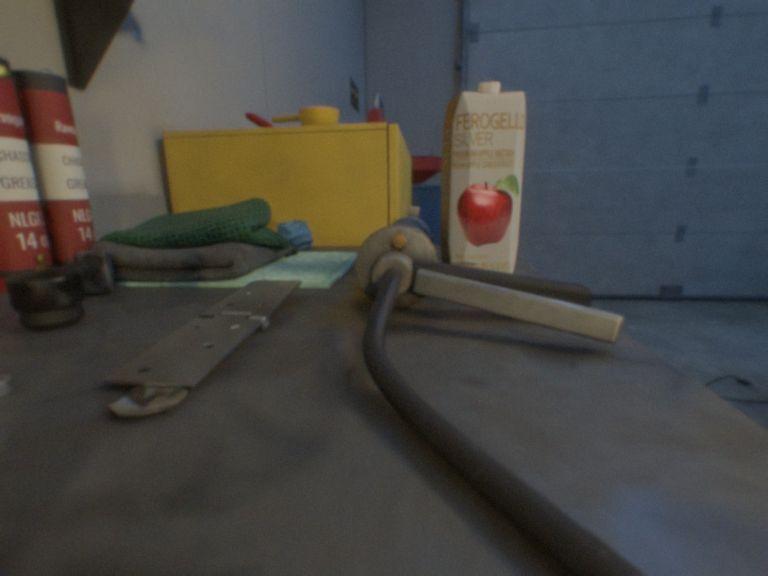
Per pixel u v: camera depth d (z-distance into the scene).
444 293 0.285
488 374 0.218
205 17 0.971
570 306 0.247
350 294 0.396
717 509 0.124
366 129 0.736
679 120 3.265
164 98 0.822
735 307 3.371
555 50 3.256
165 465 0.150
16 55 0.524
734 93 3.188
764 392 1.985
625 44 3.186
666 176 3.375
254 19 1.248
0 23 0.504
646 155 3.356
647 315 3.208
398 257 0.298
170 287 0.442
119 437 0.168
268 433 0.168
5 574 0.107
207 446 0.160
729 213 3.383
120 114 0.704
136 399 0.196
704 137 3.272
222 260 0.438
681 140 3.298
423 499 0.131
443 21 3.354
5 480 0.143
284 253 0.584
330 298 0.382
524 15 3.224
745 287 3.507
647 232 3.499
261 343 0.270
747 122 3.210
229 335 0.259
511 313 0.264
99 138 0.659
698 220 3.425
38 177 0.477
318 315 0.330
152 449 0.159
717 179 3.333
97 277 0.408
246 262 0.454
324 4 2.101
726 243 3.441
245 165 0.780
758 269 3.459
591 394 0.195
